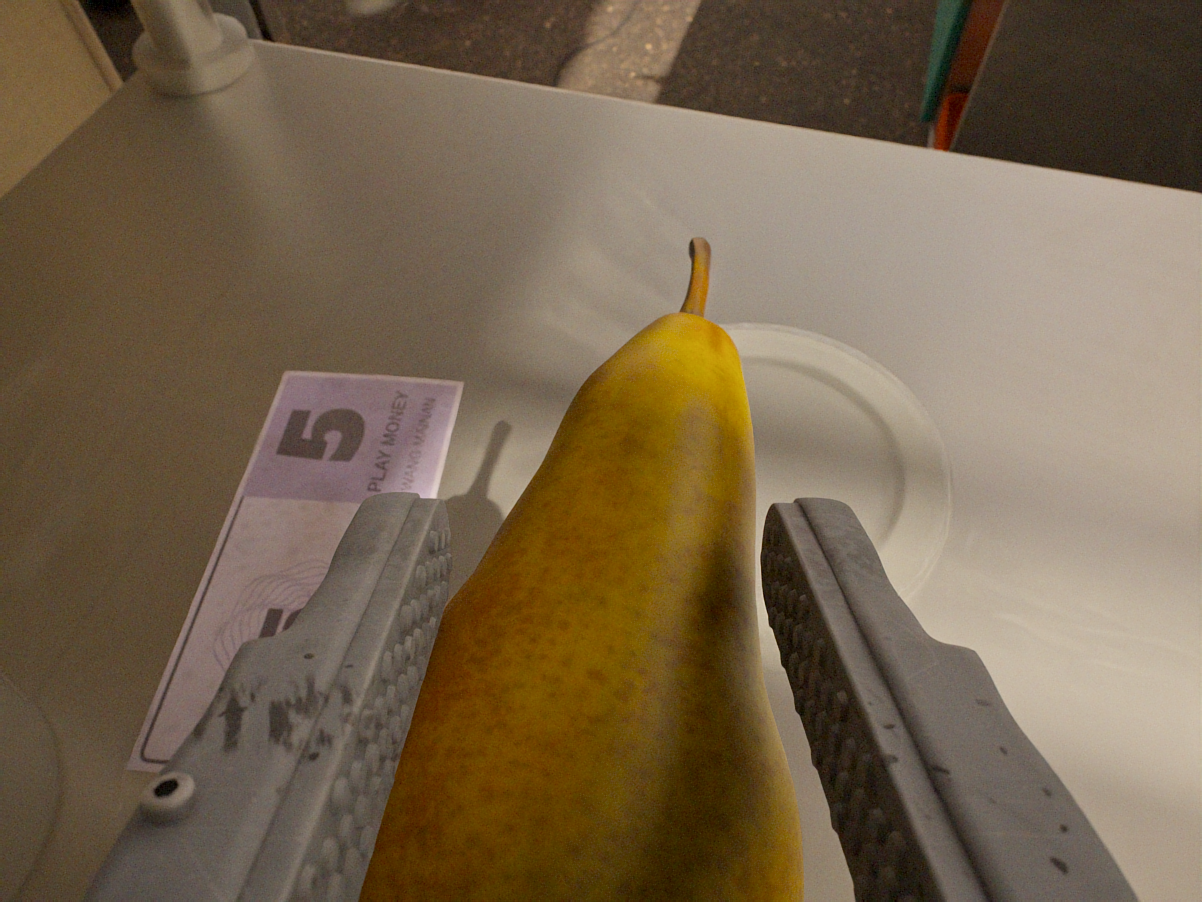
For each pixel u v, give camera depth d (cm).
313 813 6.4
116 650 24.1
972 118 118.7
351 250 33.4
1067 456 27.2
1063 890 5.8
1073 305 30.9
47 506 26.9
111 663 23.9
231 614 24.6
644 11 203.0
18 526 26.5
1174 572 24.8
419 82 39.8
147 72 39.1
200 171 36.4
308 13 205.6
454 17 203.2
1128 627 23.9
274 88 39.8
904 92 182.2
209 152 37.1
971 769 6.8
